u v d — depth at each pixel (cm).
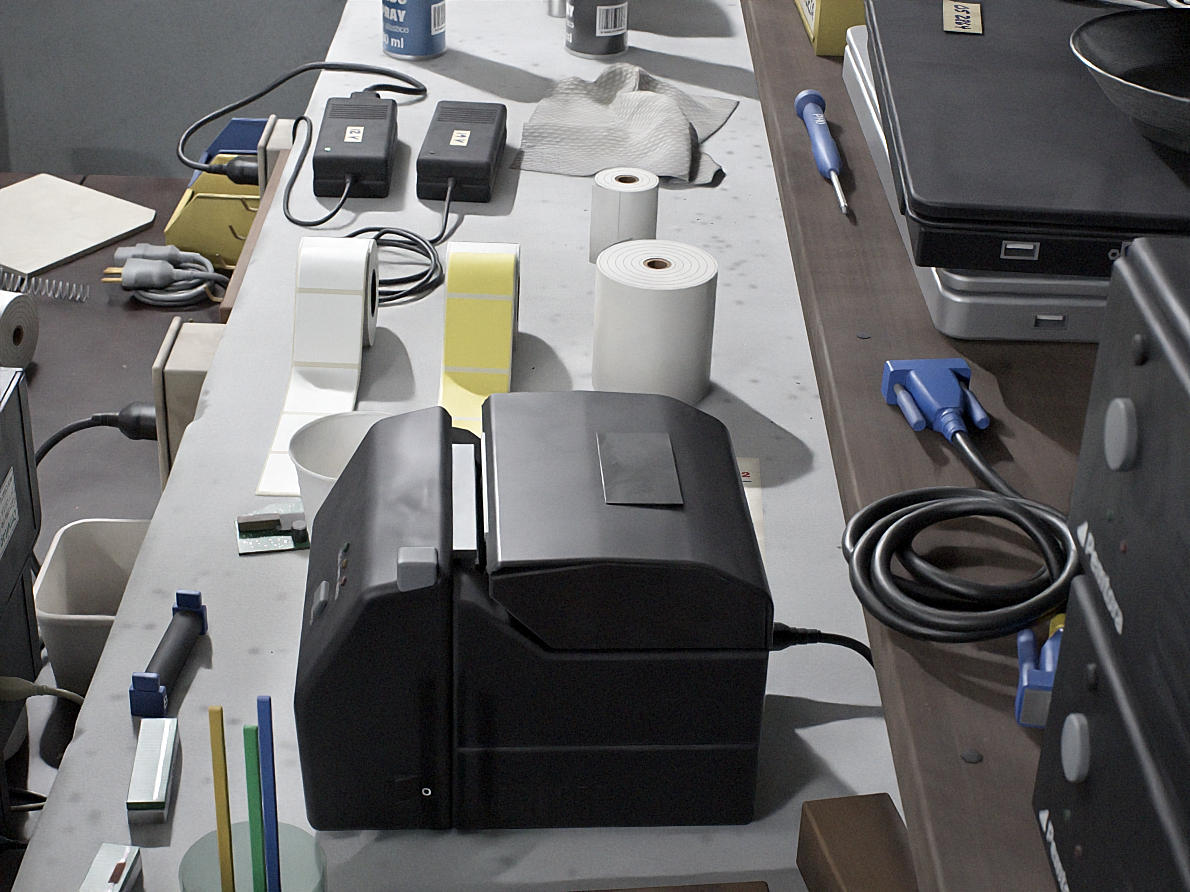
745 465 113.2
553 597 78.9
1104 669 48.8
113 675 93.8
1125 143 87.2
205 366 125.3
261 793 70.6
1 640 99.6
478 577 80.7
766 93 111.4
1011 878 54.6
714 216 145.0
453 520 82.7
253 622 98.0
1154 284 46.1
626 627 79.8
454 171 144.2
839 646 98.0
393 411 117.4
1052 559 65.6
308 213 142.8
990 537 70.1
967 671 63.0
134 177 196.2
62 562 126.5
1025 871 54.9
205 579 101.2
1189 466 41.8
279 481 109.9
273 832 73.5
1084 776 50.1
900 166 86.3
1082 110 90.8
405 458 86.6
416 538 80.7
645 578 78.7
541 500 82.0
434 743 81.9
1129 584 45.8
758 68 116.9
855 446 75.5
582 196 147.4
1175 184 83.2
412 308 129.7
